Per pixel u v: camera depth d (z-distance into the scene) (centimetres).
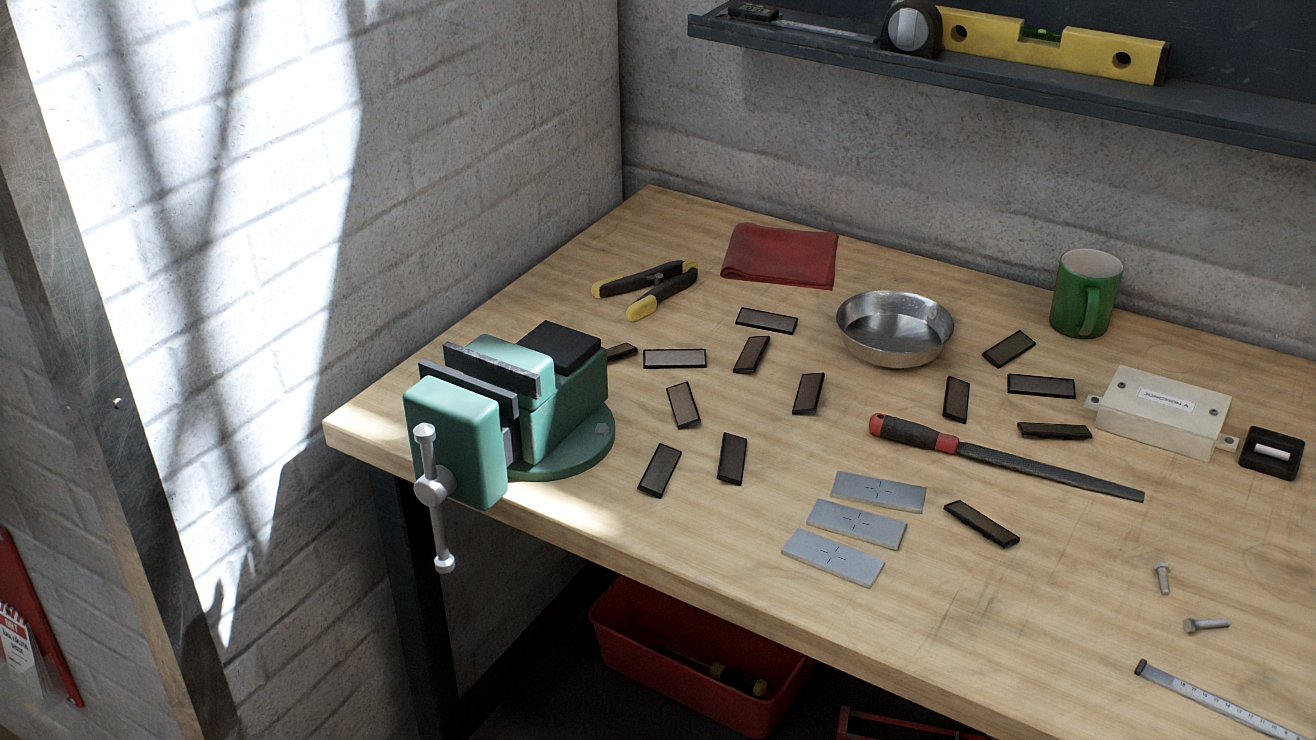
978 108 160.2
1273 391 146.5
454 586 190.6
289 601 156.5
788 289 167.5
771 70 174.1
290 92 130.8
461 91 155.8
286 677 160.6
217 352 132.9
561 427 134.5
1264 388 147.1
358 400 146.8
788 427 141.5
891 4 157.5
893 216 175.5
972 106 160.5
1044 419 142.3
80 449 125.7
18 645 165.2
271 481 146.7
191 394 131.5
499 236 172.8
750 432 140.8
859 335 155.5
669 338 157.5
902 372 150.6
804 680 198.7
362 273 149.7
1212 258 153.5
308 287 142.2
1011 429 140.8
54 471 132.9
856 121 170.9
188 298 127.2
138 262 120.3
